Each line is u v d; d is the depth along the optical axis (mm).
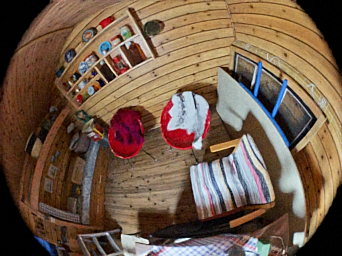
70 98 1263
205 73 1455
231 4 566
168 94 1688
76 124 1863
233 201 690
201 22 879
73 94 1234
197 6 703
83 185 1370
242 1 387
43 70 560
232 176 792
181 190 1353
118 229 1100
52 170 1163
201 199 812
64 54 782
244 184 676
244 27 700
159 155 1831
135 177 1728
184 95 1369
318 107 218
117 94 1552
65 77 1053
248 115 953
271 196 375
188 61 1302
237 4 484
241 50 895
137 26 780
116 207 1457
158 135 2109
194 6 706
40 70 488
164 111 1554
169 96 1719
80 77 1117
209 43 1103
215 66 1368
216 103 1862
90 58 912
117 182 1784
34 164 742
